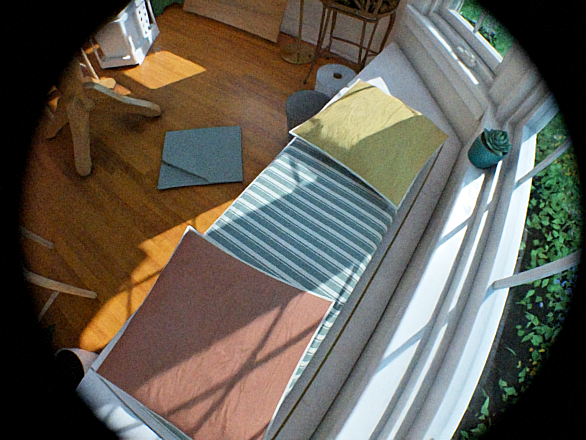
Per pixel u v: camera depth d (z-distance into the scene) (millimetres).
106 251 1069
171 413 390
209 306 449
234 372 409
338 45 1742
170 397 393
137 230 1123
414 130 690
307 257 617
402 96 986
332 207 682
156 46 1734
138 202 1182
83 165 1170
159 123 1400
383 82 1014
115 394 503
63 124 1257
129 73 1586
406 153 659
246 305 458
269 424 424
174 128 1390
